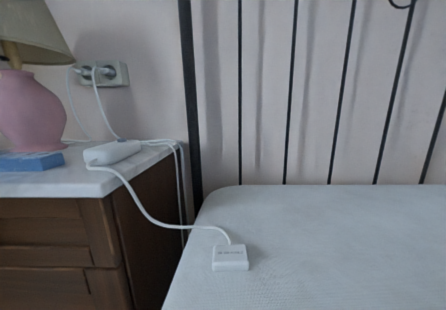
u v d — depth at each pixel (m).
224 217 0.366
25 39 0.347
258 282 0.227
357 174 0.619
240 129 0.530
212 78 0.553
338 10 0.495
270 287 0.220
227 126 0.591
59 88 0.578
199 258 0.265
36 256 0.287
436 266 0.245
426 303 0.199
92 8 0.515
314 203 0.414
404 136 0.579
